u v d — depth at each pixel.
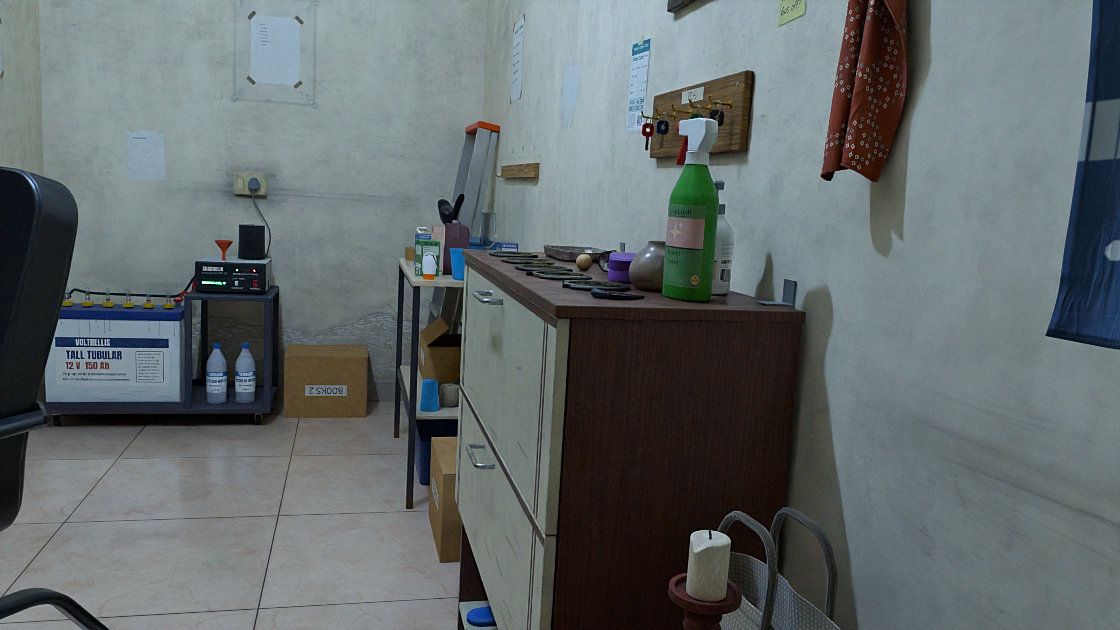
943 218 0.899
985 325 0.837
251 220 3.910
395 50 3.941
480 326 1.680
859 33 0.986
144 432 3.455
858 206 1.050
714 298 1.231
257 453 3.276
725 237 1.261
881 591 0.988
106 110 3.700
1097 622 0.706
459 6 3.977
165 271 3.858
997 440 0.818
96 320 3.418
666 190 1.688
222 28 3.757
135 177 3.768
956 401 0.874
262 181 3.868
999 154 0.824
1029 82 0.789
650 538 1.144
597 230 2.150
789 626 0.940
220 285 3.551
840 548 1.072
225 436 3.465
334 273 4.033
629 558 1.141
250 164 3.871
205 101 3.787
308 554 2.421
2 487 1.318
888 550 0.977
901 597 0.953
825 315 1.117
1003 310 0.814
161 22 3.697
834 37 1.110
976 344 0.848
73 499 2.719
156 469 3.036
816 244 1.142
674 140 1.609
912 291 0.946
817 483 1.127
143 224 3.806
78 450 3.190
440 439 2.698
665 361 1.109
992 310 0.828
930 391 0.913
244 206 3.893
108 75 3.681
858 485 1.037
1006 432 0.807
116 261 3.803
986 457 0.832
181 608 2.080
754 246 1.317
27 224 1.364
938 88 0.911
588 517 1.118
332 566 2.355
